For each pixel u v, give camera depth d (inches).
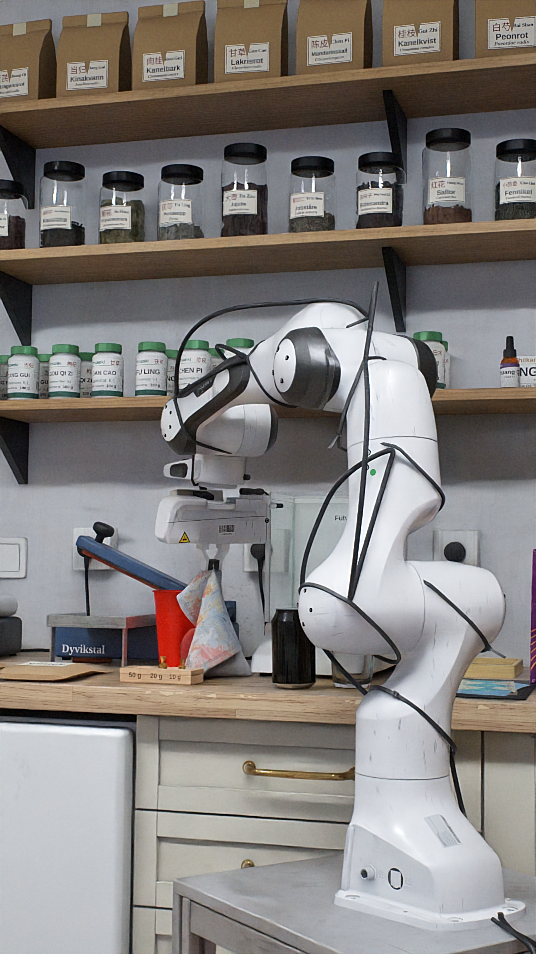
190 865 74.96
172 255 94.29
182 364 93.71
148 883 75.25
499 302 94.79
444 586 58.13
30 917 75.44
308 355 61.91
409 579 57.66
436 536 93.49
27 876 75.66
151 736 75.79
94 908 74.40
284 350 62.92
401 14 91.68
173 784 75.56
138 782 75.83
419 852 54.79
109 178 97.40
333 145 99.05
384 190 91.40
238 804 74.09
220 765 74.86
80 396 99.59
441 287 96.04
